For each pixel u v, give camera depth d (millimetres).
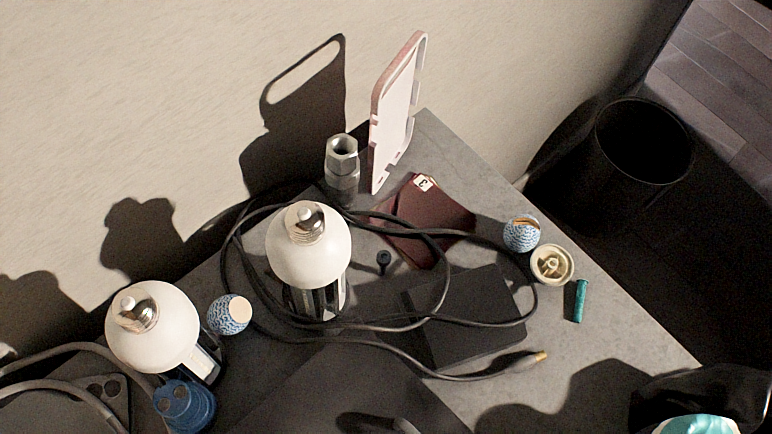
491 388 472
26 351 484
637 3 1031
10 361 476
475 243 534
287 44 442
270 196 601
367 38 512
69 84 325
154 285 362
